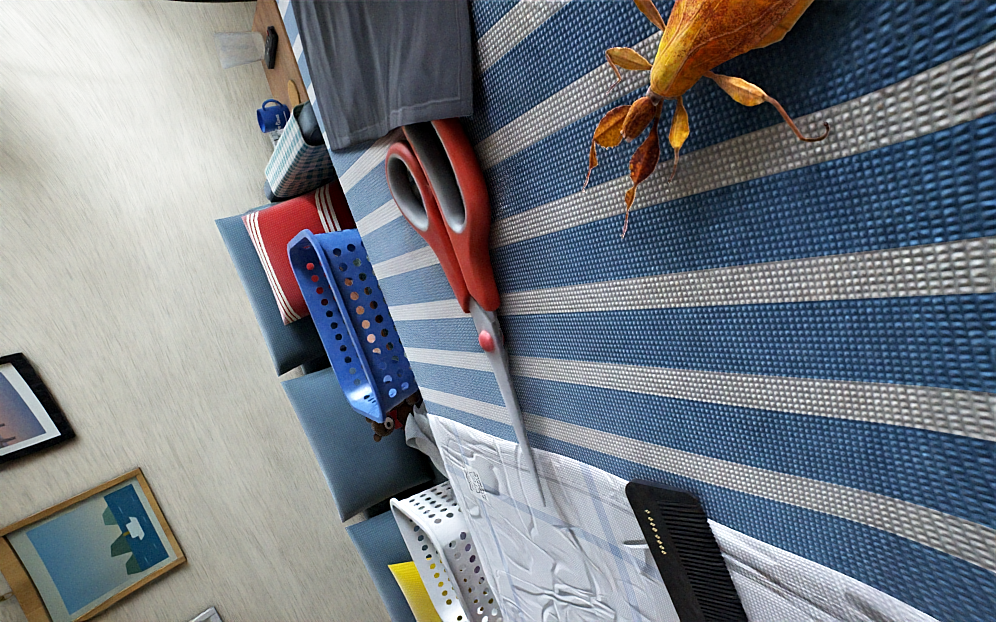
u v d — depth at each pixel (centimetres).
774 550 15.6
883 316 10.7
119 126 175.2
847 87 9.7
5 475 160.7
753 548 16.4
